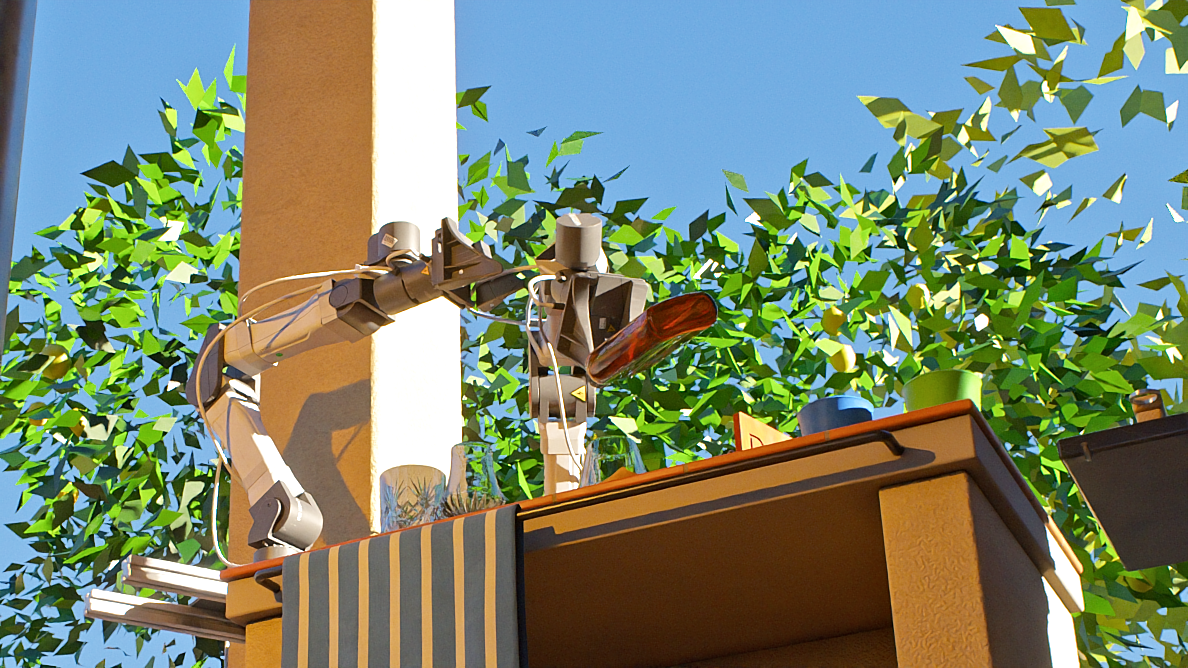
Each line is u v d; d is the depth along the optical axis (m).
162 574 2.206
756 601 2.080
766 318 4.710
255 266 2.979
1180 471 1.710
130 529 3.847
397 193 2.948
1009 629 1.756
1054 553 1.995
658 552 1.940
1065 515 4.406
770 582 2.022
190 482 3.463
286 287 2.925
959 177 4.550
